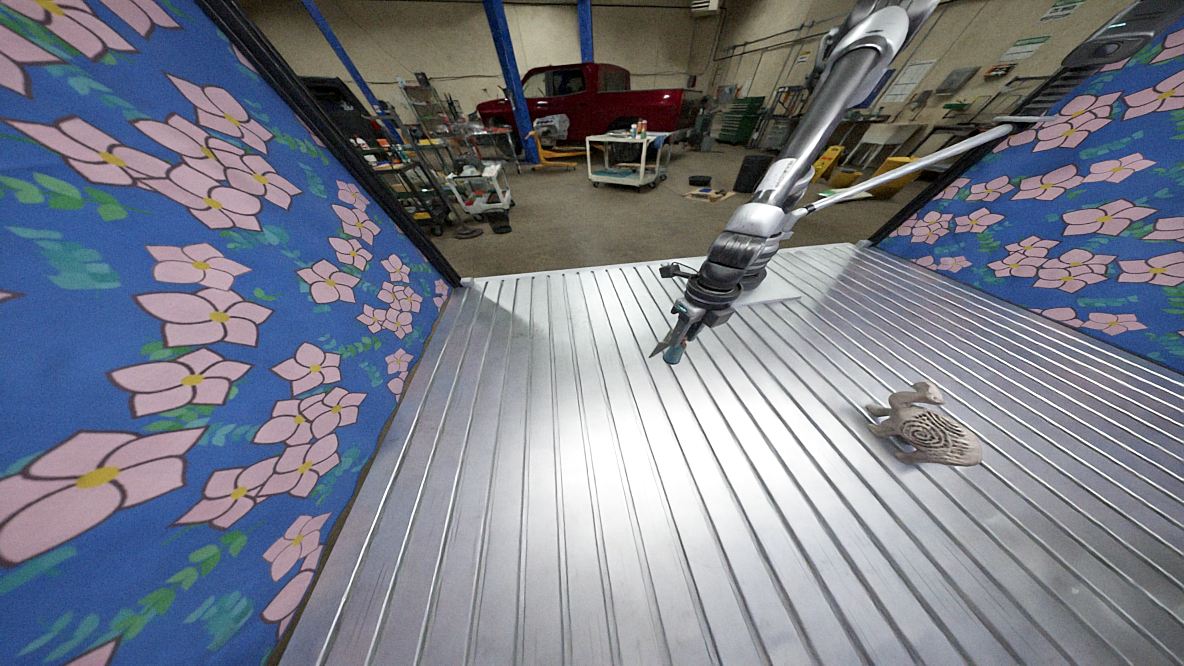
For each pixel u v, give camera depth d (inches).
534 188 166.10
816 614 9.85
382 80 297.57
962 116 137.32
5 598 5.60
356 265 16.51
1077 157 20.01
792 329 22.57
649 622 9.77
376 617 10.01
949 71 152.16
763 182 9.57
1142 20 12.94
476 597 10.56
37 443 6.14
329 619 9.99
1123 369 18.30
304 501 11.12
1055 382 17.58
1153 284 18.28
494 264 85.85
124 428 7.27
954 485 13.03
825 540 11.50
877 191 129.36
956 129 149.29
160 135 9.12
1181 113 16.48
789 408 16.48
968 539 11.43
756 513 12.30
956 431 11.92
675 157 252.28
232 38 11.68
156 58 9.41
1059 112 20.36
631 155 222.79
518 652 9.53
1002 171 23.47
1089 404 16.29
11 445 5.87
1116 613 9.89
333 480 12.55
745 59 288.38
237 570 8.95
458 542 11.69
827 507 12.43
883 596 10.17
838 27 9.31
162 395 8.10
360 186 17.98
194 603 7.90
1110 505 12.34
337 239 15.44
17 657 5.56
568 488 13.26
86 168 7.53
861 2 8.35
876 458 14.25
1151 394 16.74
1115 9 106.99
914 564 10.85
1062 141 20.51
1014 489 12.94
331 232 15.11
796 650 9.21
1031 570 10.66
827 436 15.09
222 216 10.41
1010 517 12.10
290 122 13.86
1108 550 11.06
